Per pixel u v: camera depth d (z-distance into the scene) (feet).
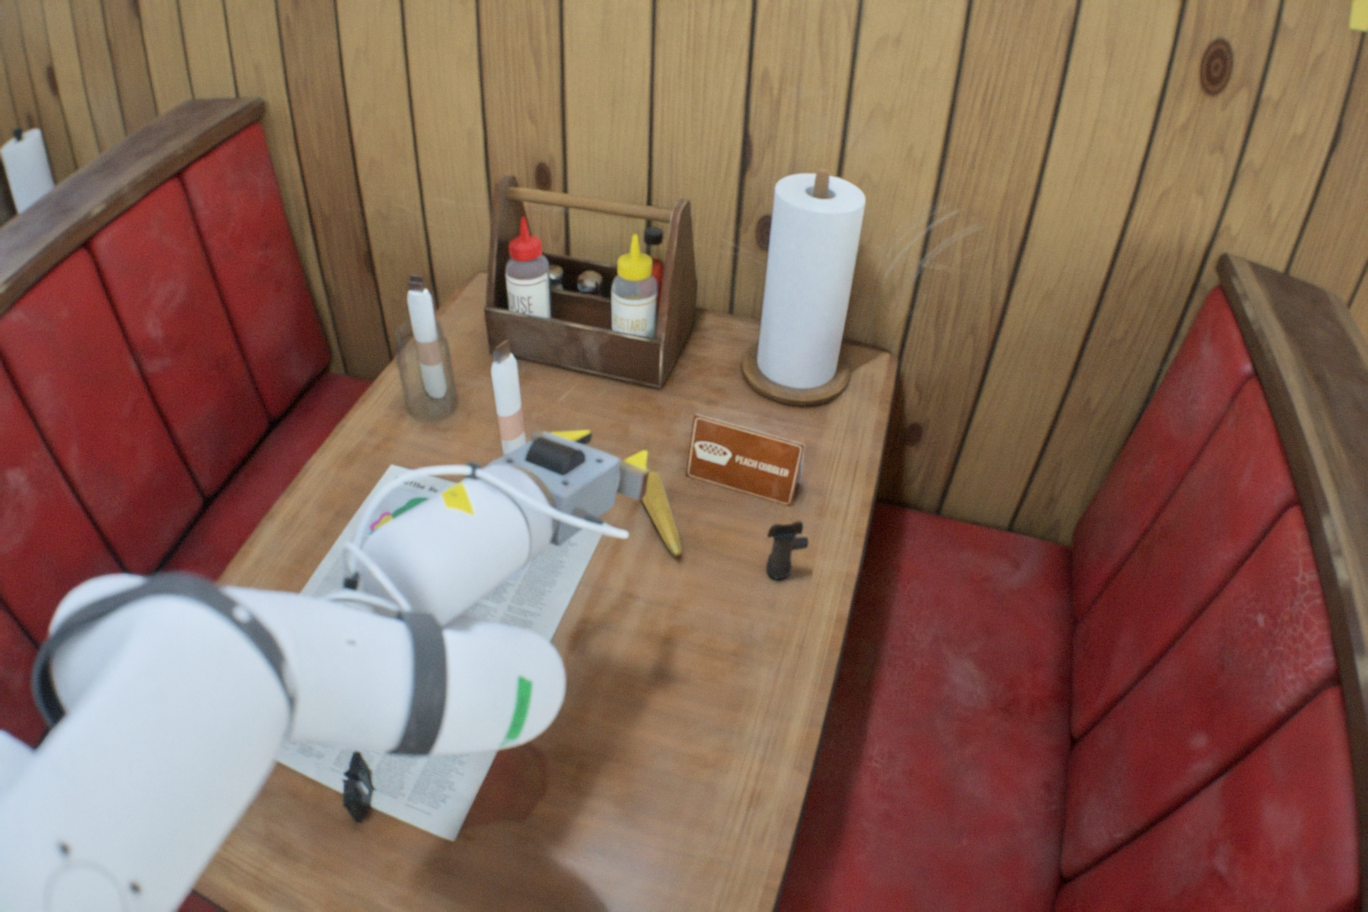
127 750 0.738
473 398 3.855
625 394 3.916
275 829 2.266
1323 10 2.366
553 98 3.874
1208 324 3.300
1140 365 3.874
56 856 0.600
